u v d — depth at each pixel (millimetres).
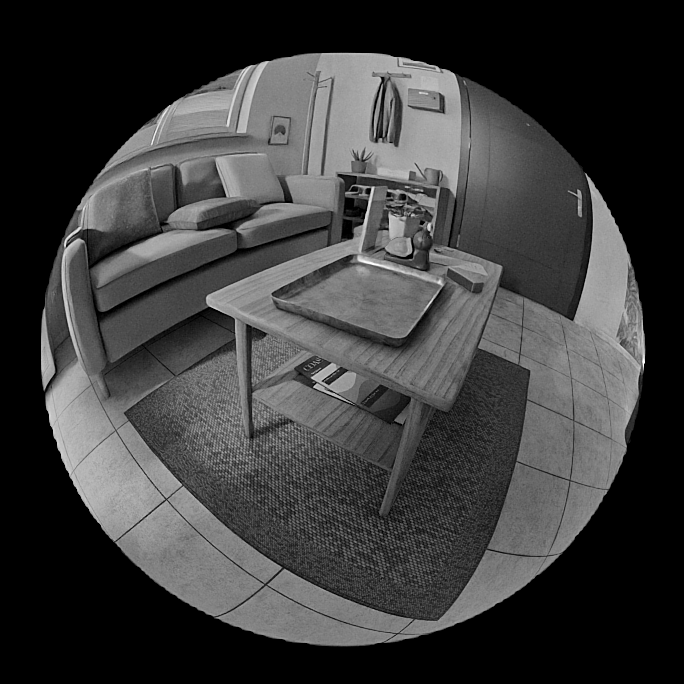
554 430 857
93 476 523
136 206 834
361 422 657
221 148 1561
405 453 497
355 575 489
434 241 1868
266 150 1910
